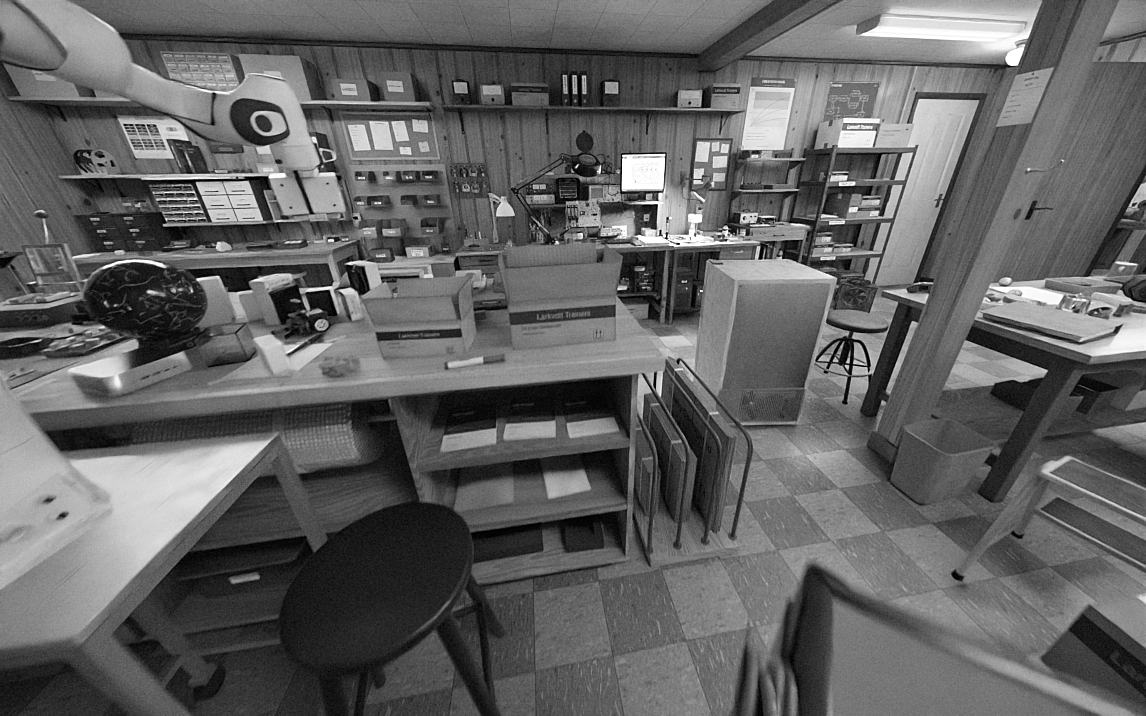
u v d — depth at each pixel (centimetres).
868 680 19.6
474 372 83.6
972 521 150.6
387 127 315.6
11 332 110.5
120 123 287.9
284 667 108.3
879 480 171.4
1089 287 179.2
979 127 401.9
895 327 194.5
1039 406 140.7
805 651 20.5
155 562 50.4
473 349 95.1
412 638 58.5
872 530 147.4
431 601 63.4
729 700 100.2
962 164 416.5
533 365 86.3
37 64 52.1
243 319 118.3
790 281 173.0
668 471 148.8
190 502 58.7
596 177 360.0
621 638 114.0
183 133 296.4
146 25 254.6
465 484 121.3
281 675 106.6
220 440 72.8
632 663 108.1
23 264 258.2
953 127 397.7
